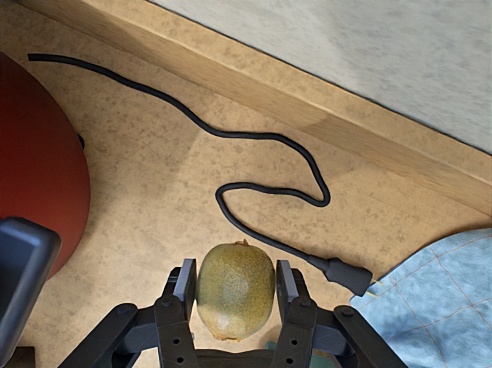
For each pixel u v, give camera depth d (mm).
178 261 296
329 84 203
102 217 296
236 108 293
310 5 139
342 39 154
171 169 295
